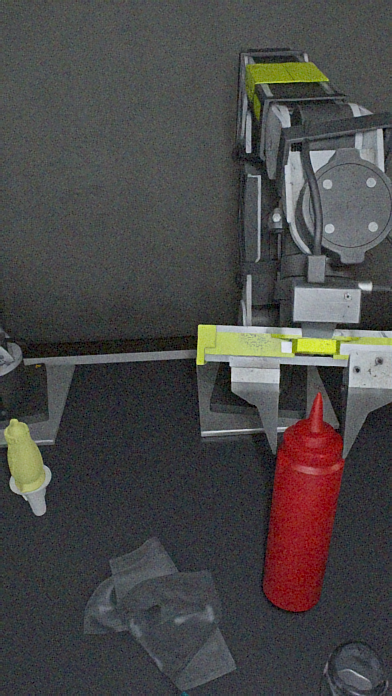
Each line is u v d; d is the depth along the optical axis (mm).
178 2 1954
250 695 466
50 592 559
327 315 327
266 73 509
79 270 2518
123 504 659
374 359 403
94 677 483
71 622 530
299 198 350
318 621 522
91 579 571
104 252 2475
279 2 1966
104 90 2106
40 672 488
